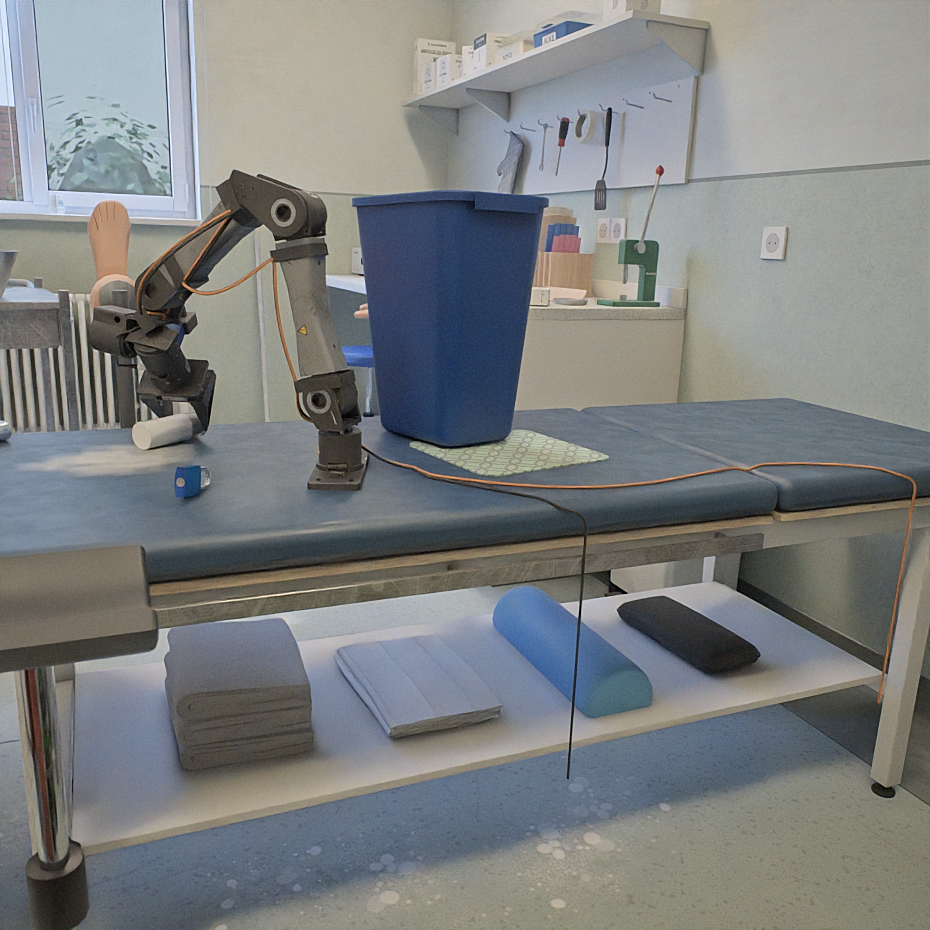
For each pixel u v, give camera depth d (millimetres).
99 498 1146
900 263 1961
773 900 1420
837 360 2145
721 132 2477
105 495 1160
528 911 1378
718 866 1494
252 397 4233
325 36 3962
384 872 1451
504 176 3616
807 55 2169
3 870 1425
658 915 1379
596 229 3114
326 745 1376
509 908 1383
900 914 1400
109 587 740
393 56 4101
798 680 1640
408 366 1487
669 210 2719
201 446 1444
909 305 1947
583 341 2560
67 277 3791
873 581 2090
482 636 1776
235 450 1426
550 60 2992
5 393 3690
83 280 3818
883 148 1982
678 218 2681
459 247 1351
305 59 3953
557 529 1204
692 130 2587
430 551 1153
